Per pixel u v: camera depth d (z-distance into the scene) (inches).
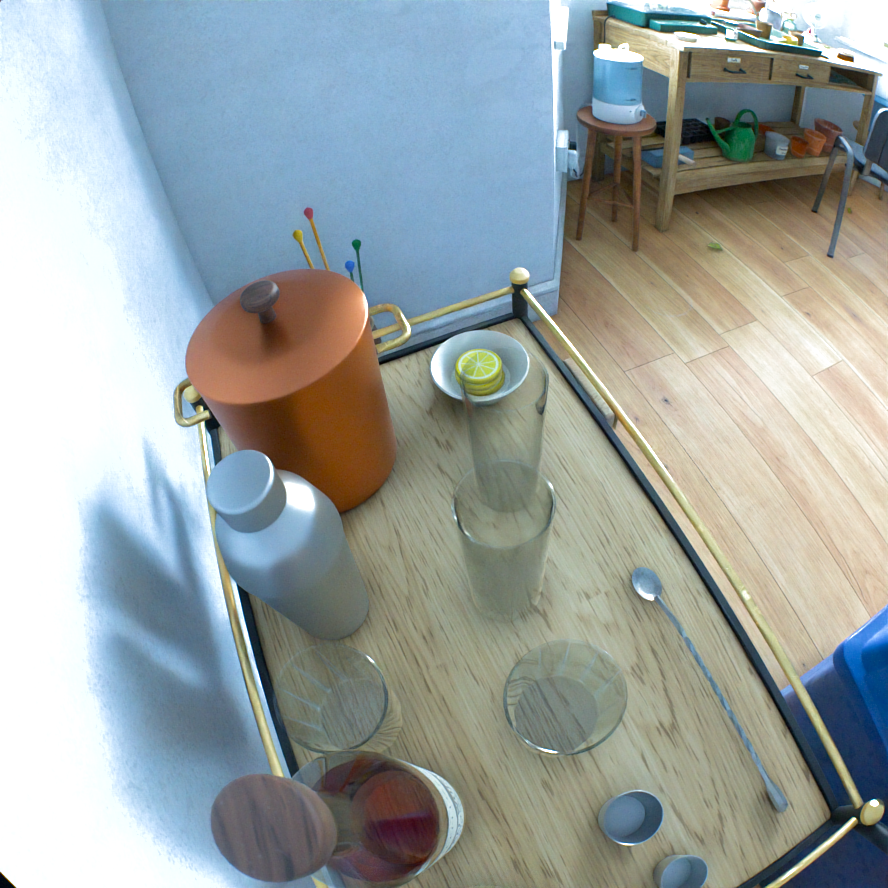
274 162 43.37
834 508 49.94
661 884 10.92
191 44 31.89
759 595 45.92
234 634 16.57
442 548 19.94
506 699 16.45
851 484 51.27
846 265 74.72
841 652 17.44
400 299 60.68
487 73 43.76
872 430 55.06
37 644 9.56
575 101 80.61
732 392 60.61
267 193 45.37
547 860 12.99
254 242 48.54
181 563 21.59
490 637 17.79
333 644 18.04
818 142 79.55
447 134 47.58
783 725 14.35
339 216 50.21
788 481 52.72
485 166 51.74
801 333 65.63
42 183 15.98
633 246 77.42
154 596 17.57
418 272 58.86
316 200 47.96
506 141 50.24
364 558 19.95
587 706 15.99
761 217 83.48
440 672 17.20
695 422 58.59
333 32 36.05
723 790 13.46
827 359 62.48
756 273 73.75
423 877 12.94
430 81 42.72
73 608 11.91
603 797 14.07
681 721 15.20
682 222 82.60
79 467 15.26
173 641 17.49
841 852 17.75
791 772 13.25
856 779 17.09
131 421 21.39
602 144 84.97
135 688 13.28
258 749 20.12
